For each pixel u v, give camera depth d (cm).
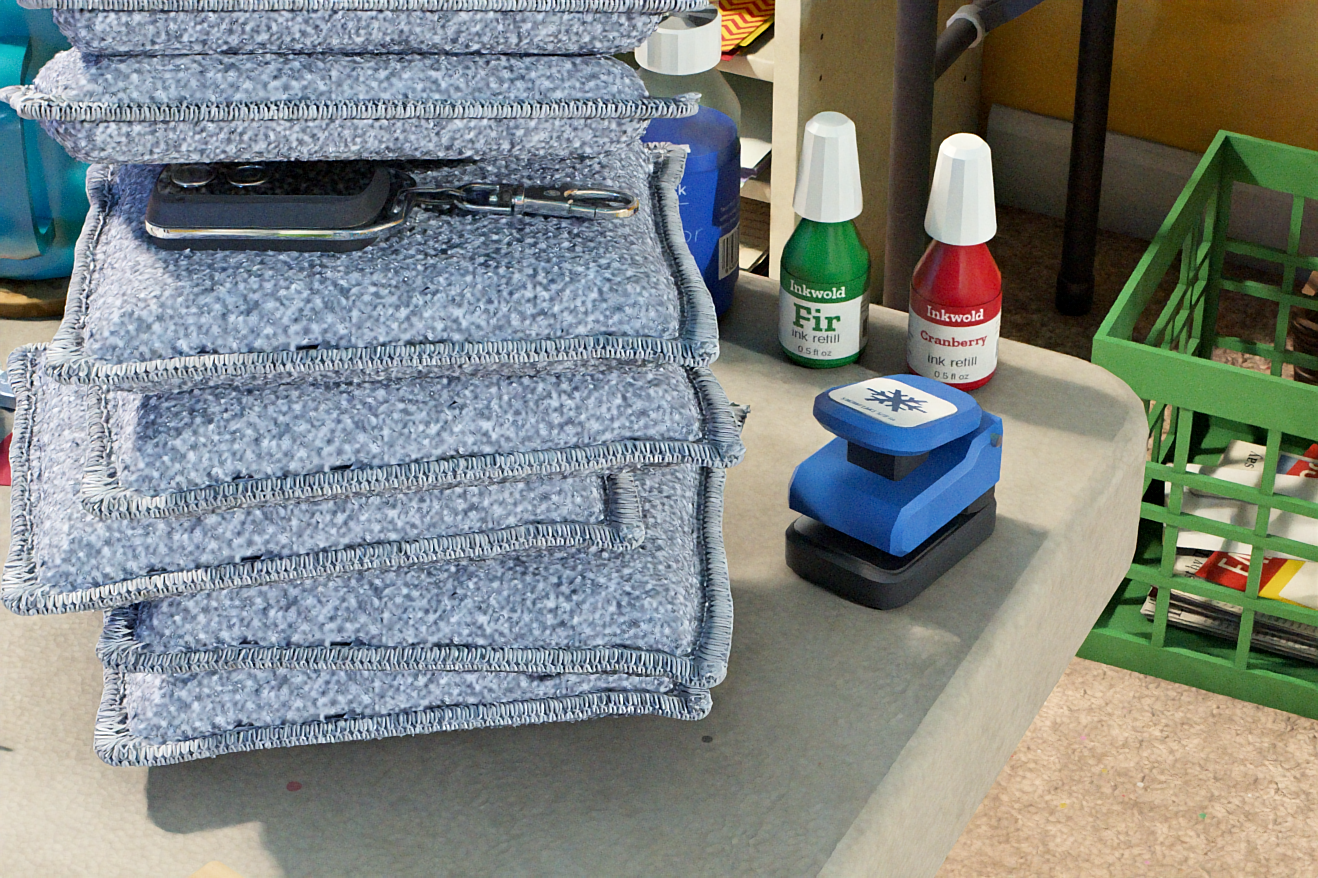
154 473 60.8
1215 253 201.8
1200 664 187.8
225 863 65.0
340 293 60.8
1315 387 172.0
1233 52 219.1
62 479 64.5
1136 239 231.7
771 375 80.0
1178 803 180.7
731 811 66.6
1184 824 179.2
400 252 61.7
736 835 66.0
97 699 69.2
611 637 65.0
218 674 66.5
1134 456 78.3
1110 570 79.4
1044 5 223.7
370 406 62.0
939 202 76.1
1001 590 72.9
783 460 76.9
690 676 64.4
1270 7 215.3
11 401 78.3
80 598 62.4
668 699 67.4
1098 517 76.4
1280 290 201.9
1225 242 200.9
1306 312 207.7
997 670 71.6
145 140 58.2
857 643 71.2
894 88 175.3
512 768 67.6
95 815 66.1
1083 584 77.1
